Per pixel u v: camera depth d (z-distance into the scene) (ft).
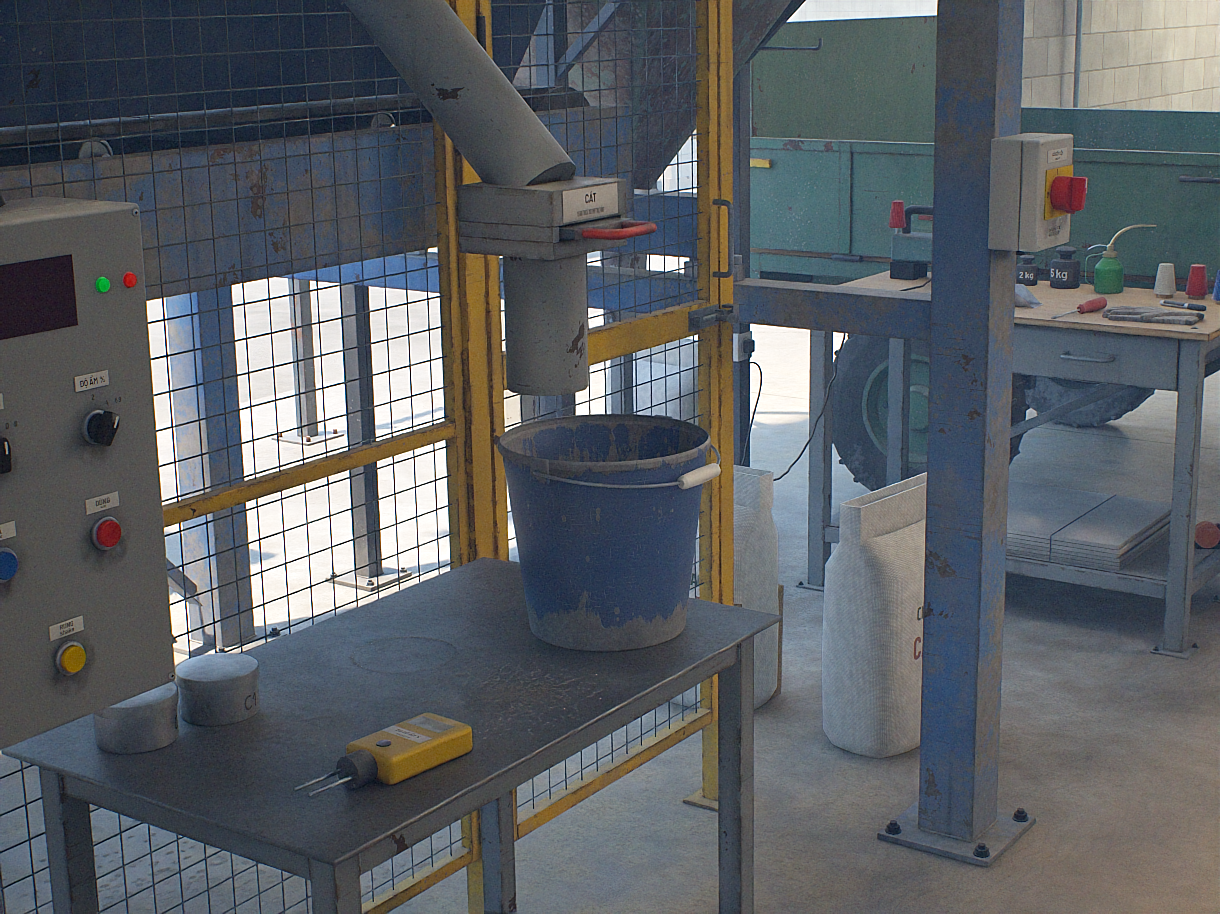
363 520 17.834
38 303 5.049
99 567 5.343
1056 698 14.749
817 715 14.501
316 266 9.111
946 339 11.549
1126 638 16.066
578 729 7.649
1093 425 23.553
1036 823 12.557
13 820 12.884
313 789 7.094
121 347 5.309
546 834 12.537
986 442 11.558
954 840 12.229
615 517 8.274
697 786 13.249
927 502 11.861
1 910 5.743
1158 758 13.568
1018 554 16.446
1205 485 20.889
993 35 10.965
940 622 11.987
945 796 12.234
